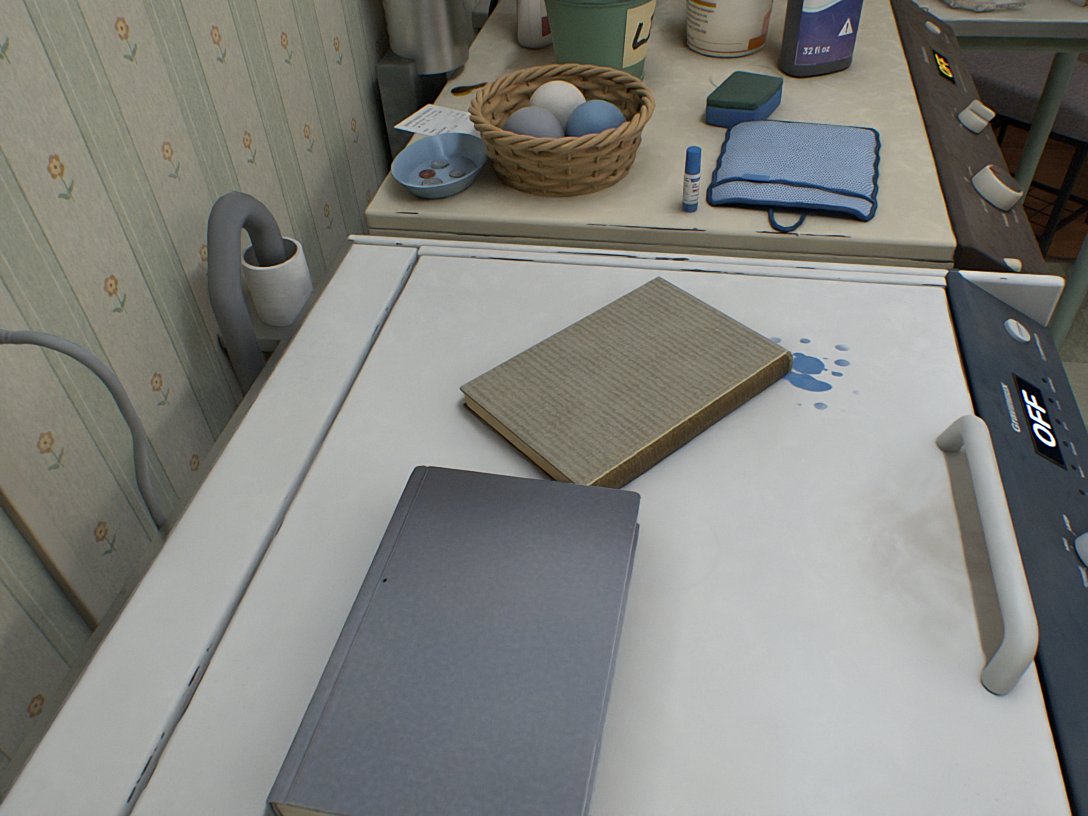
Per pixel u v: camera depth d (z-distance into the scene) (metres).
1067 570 0.587
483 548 0.557
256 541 0.623
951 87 1.166
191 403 0.841
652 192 0.950
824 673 0.523
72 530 0.693
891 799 0.468
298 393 0.739
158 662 0.555
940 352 0.731
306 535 0.620
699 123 1.066
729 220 0.901
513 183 0.961
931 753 0.485
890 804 0.466
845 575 0.573
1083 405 2.046
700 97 1.119
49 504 0.666
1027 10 1.496
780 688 0.517
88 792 0.496
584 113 0.939
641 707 0.513
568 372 0.704
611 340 0.731
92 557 0.720
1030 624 0.496
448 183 0.936
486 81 1.188
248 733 0.513
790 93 1.115
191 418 0.843
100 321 0.704
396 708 0.480
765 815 0.465
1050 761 0.478
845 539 0.595
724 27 1.174
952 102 1.123
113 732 0.522
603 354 0.718
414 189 0.944
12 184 0.603
